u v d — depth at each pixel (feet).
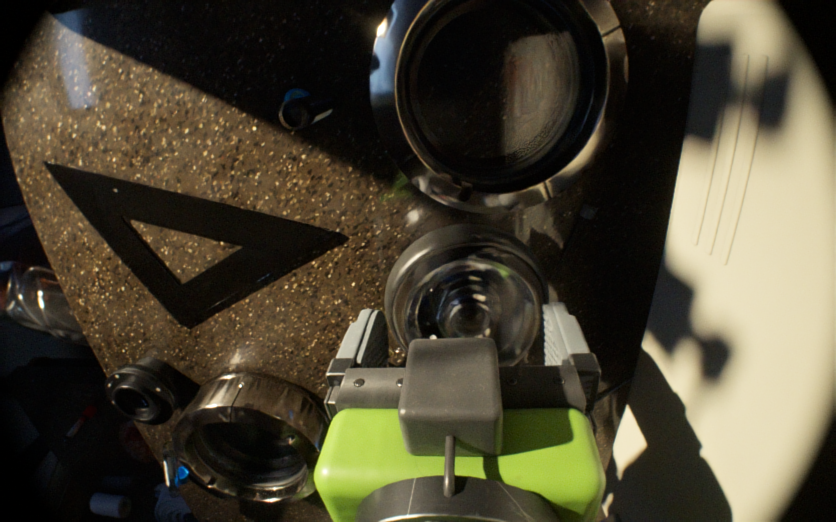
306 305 0.935
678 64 0.698
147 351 0.999
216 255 0.873
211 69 0.700
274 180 0.799
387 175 0.796
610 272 0.901
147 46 0.676
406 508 0.339
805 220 0.350
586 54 0.605
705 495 0.521
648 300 0.937
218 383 0.983
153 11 0.648
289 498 1.051
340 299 0.928
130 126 0.742
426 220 0.841
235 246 0.864
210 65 0.697
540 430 0.414
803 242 0.355
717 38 0.444
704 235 0.523
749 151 0.419
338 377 0.563
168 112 0.733
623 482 0.798
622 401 1.091
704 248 0.525
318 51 0.692
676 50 0.687
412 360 0.439
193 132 0.752
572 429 0.409
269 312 0.943
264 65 0.701
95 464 2.139
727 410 0.484
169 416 0.971
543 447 0.396
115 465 2.131
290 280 0.904
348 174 0.795
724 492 0.478
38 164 0.767
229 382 0.977
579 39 0.600
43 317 1.198
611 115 0.612
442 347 0.451
